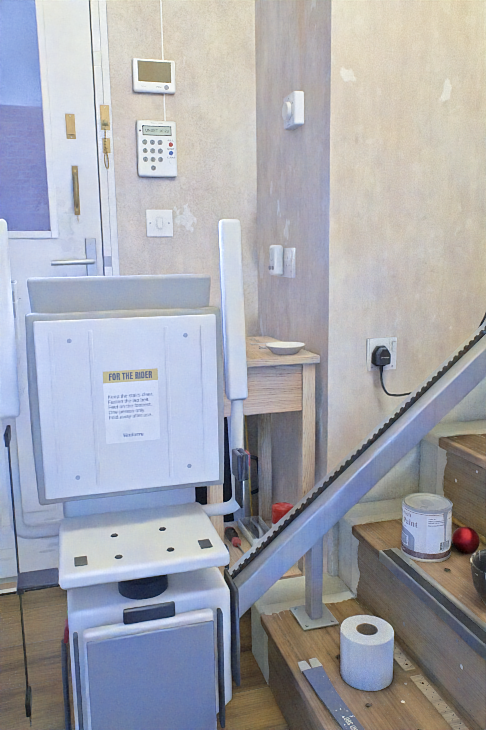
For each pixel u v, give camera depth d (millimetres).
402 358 1736
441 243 1712
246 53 2091
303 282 1811
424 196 1676
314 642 1456
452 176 1688
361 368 1707
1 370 1305
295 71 1772
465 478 1569
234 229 1420
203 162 2109
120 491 1346
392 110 1613
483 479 1501
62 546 1285
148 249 2106
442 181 1683
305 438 1745
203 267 2166
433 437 1657
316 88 1641
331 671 1355
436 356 1764
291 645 1446
